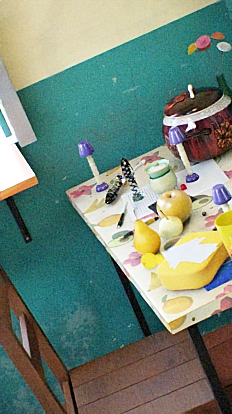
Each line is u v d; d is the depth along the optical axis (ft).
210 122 9.323
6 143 10.296
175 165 9.826
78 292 10.935
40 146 10.313
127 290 10.622
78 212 9.884
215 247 7.556
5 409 11.132
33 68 10.045
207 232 7.844
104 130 10.447
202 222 8.438
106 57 10.213
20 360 7.472
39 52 10.012
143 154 10.435
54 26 9.973
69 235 10.702
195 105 9.362
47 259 10.718
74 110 10.293
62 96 10.214
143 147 10.622
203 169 9.469
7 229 10.492
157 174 9.156
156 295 7.586
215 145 9.393
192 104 9.384
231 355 10.947
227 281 7.371
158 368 8.502
